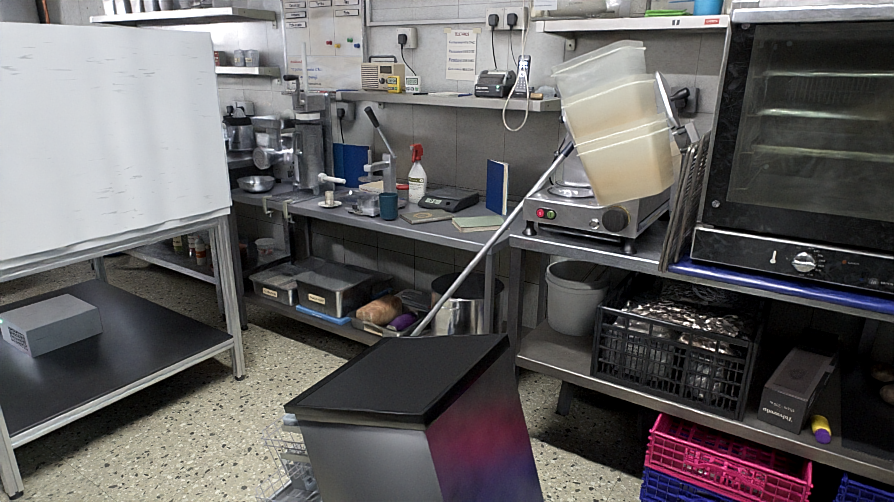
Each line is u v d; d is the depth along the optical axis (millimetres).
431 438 1190
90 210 1865
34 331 2259
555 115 2337
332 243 3285
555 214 1709
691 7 1963
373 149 2927
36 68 1665
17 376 2138
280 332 2999
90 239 1889
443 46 2542
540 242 1745
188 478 1954
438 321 2272
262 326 3065
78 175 1816
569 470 2003
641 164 1489
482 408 1374
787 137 1642
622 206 1587
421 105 2690
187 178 2128
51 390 2050
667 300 1858
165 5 3191
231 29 3282
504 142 2500
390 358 1542
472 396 1342
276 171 2934
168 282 3657
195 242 3204
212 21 3354
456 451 1262
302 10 2922
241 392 2459
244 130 3153
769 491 1491
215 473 1978
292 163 2851
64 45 1714
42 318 2344
